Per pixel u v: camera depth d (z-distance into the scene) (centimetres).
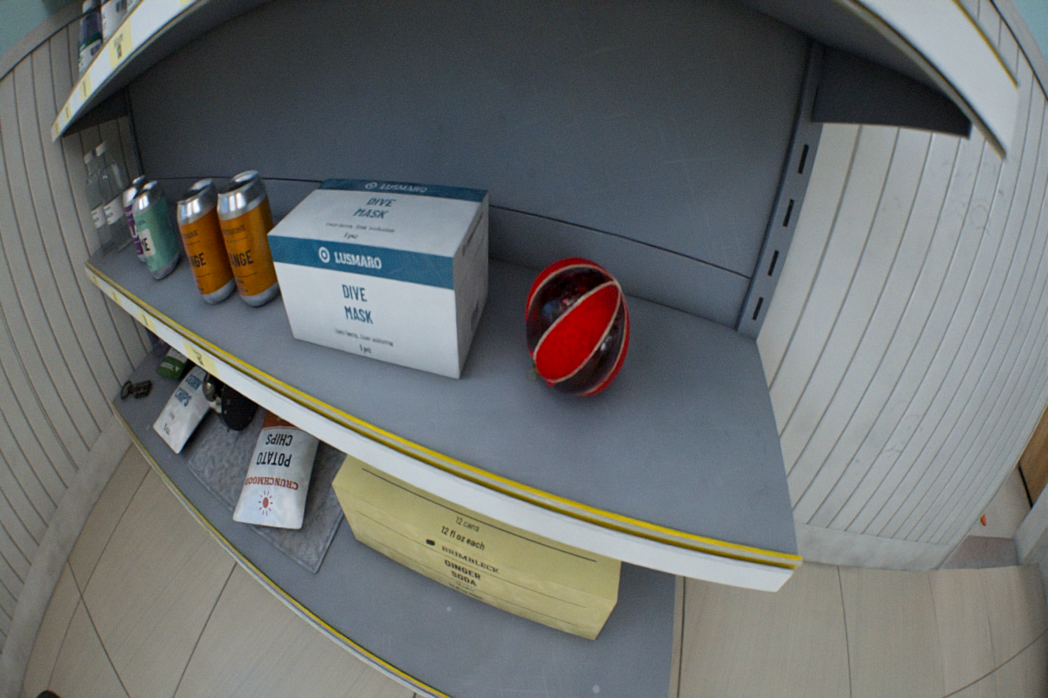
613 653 46.8
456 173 43.9
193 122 50.4
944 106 9.5
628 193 39.2
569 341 28.0
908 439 44.6
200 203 33.5
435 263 28.8
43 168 30.2
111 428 63.6
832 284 39.8
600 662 46.0
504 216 45.0
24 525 27.1
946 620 45.4
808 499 59.0
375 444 29.9
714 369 37.4
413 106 40.8
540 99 36.9
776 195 33.6
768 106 29.5
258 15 37.8
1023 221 17.1
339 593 49.2
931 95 10.6
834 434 50.3
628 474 29.1
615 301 29.1
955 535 48.6
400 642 46.1
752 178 33.7
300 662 52.0
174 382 70.6
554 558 43.4
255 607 56.1
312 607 47.0
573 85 35.2
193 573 56.3
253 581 59.3
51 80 25.0
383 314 32.4
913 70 10.6
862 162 31.1
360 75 40.2
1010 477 66.2
